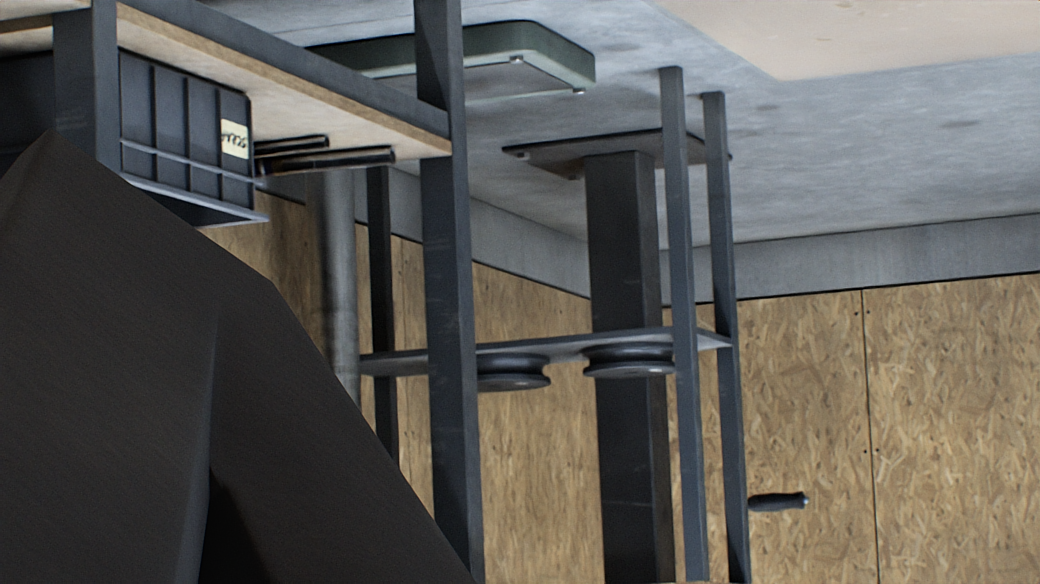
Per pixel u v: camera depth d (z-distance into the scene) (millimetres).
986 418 6197
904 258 6302
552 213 5961
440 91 3969
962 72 4782
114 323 86
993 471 6179
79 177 97
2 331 78
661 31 4401
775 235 6364
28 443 73
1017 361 6187
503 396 5782
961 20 794
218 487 86
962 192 5923
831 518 6291
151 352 87
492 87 4484
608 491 5207
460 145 3976
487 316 5742
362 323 5185
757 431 6371
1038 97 5008
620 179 5264
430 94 3974
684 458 4561
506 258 5876
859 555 6261
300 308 4953
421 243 5494
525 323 5931
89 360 82
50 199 92
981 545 6171
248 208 3467
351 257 4488
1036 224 6209
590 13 4268
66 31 3068
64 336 82
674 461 6430
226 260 102
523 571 5796
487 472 5667
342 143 3838
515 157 5286
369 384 5189
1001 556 6153
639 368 4686
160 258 96
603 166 5279
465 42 4304
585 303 6274
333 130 3751
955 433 6217
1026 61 4718
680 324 4587
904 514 6236
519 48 4276
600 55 4545
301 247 4979
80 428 76
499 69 4361
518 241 5947
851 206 6033
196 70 3374
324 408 96
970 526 6184
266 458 89
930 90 4913
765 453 6359
